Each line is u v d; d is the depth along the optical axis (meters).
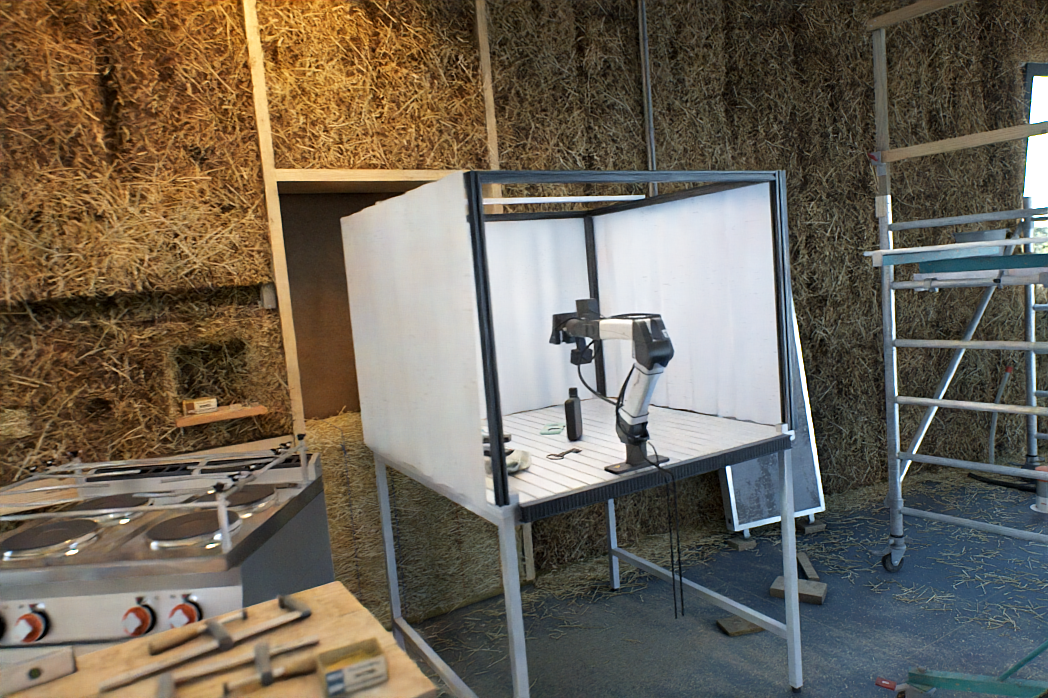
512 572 1.875
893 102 4.285
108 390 2.547
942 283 3.013
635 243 3.000
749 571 3.464
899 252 2.121
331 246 3.266
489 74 3.243
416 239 2.043
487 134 3.253
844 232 4.218
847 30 4.133
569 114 3.514
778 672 2.604
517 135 3.379
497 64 3.269
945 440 4.656
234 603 1.805
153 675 1.432
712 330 2.700
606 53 3.625
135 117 2.572
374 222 2.341
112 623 1.817
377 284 2.376
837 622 2.919
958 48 4.496
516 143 3.406
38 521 2.182
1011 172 4.653
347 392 3.331
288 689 1.337
